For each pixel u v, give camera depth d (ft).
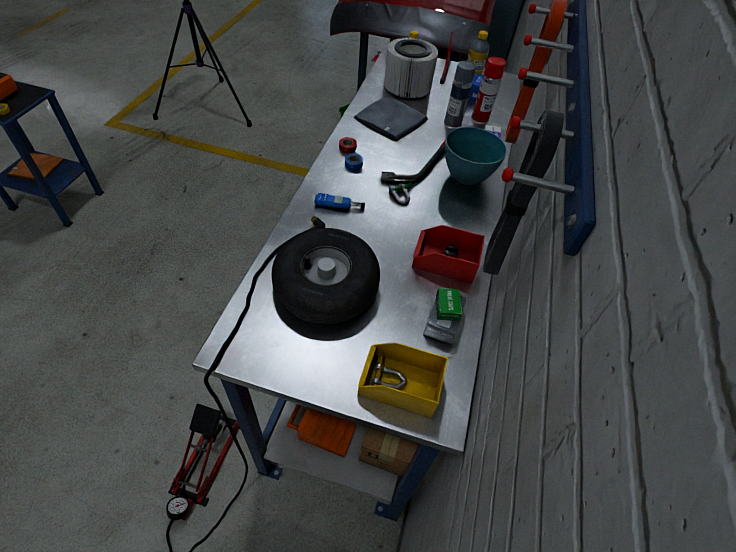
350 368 3.243
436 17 7.624
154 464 5.509
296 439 5.100
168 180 8.724
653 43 1.590
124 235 7.780
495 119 5.410
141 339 6.559
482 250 4.050
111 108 10.088
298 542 5.091
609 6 2.372
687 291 0.979
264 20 13.367
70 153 9.037
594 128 2.035
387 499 4.768
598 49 2.356
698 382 0.861
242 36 12.642
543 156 2.136
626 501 0.988
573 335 1.590
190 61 11.598
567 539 1.209
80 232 7.758
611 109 1.863
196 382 6.205
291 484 5.469
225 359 3.224
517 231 3.289
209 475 5.401
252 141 9.660
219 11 13.553
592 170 1.851
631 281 1.258
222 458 5.538
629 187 1.454
